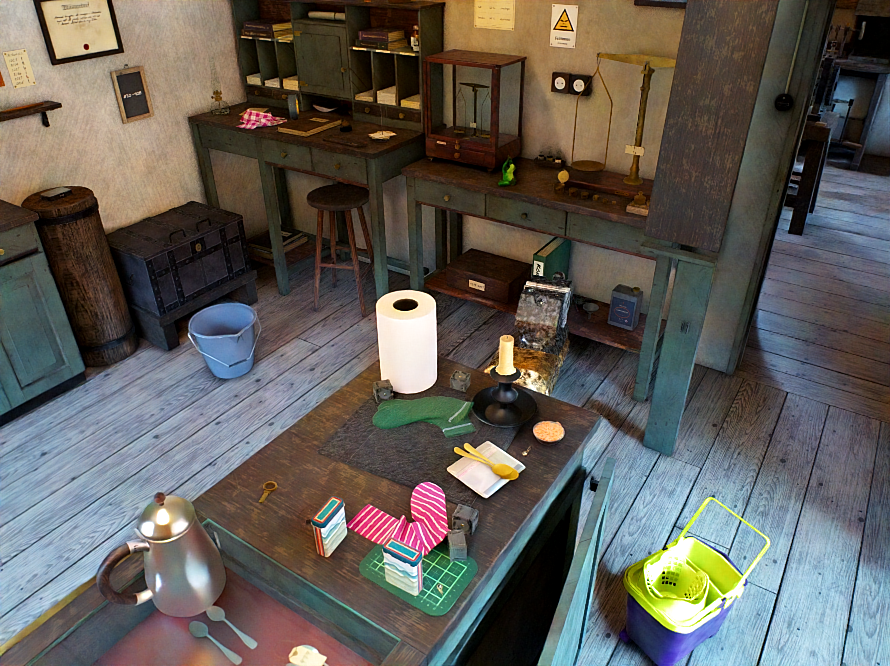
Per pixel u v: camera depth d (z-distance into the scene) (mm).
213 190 3785
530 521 1258
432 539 1151
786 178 2679
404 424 1447
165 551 983
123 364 3253
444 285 3446
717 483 2538
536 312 2649
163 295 3231
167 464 2652
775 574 2181
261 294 3845
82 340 3150
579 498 1600
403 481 1310
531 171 3046
